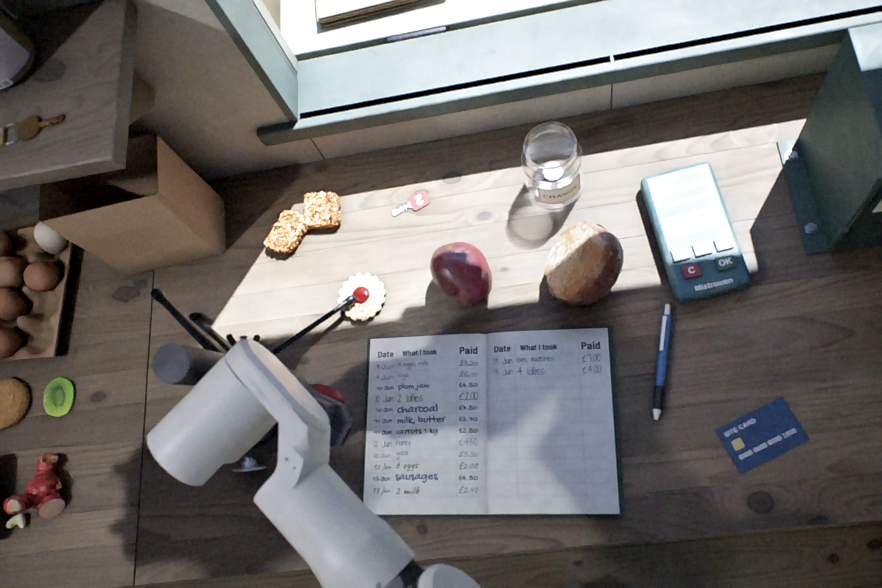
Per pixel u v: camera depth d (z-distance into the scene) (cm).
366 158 106.0
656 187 93.3
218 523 92.8
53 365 104.8
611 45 92.7
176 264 106.3
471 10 98.3
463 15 98.3
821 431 83.0
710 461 84.2
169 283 105.5
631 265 93.4
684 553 163.2
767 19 89.7
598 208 96.7
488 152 102.5
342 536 59.6
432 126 101.8
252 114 96.0
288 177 107.5
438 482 88.0
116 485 97.0
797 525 80.4
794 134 94.9
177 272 105.8
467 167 102.4
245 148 103.2
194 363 64.1
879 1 87.6
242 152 104.1
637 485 84.8
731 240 88.9
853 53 74.7
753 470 83.0
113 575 93.2
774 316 88.0
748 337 87.8
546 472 86.1
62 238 107.3
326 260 101.9
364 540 59.6
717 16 91.1
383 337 96.3
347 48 101.2
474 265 90.6
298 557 89.5
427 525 87.8
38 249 111.5
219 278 104.2
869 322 85.8
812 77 97.0
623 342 90.4
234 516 92.7
